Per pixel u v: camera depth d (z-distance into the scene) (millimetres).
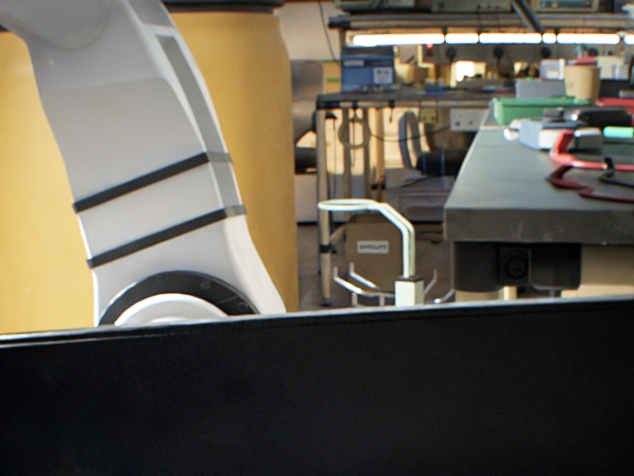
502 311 497
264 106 2968
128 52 881
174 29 1009
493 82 4538
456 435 518
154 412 540
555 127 1203
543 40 4332
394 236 4409
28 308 2932
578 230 744
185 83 998
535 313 494
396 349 510
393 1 4238
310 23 6444
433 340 506
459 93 3928
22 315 2945
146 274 962
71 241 2853
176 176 933
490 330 500
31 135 2784
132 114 908
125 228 952
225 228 945
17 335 541
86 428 549
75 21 868
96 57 884
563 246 769
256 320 518
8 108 2779
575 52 4293
